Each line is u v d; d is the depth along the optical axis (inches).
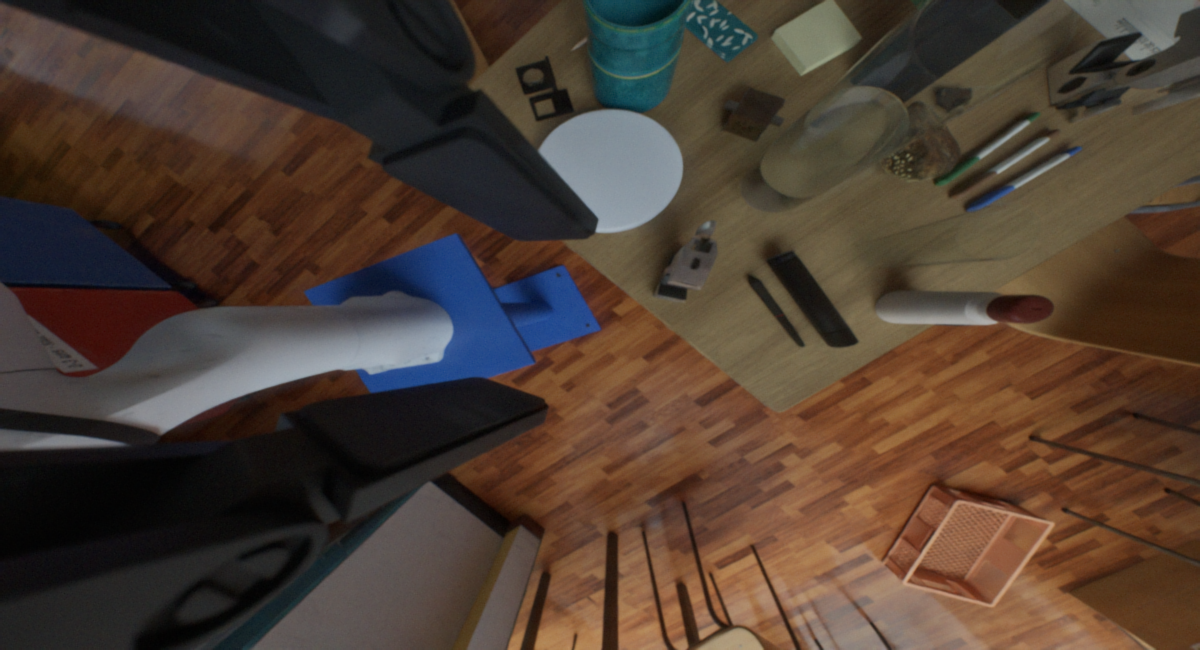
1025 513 40.27
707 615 49.26
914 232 12.47
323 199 45.01
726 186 12.85
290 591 32.49
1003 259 12.32
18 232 37.18
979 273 12.47
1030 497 42.11
